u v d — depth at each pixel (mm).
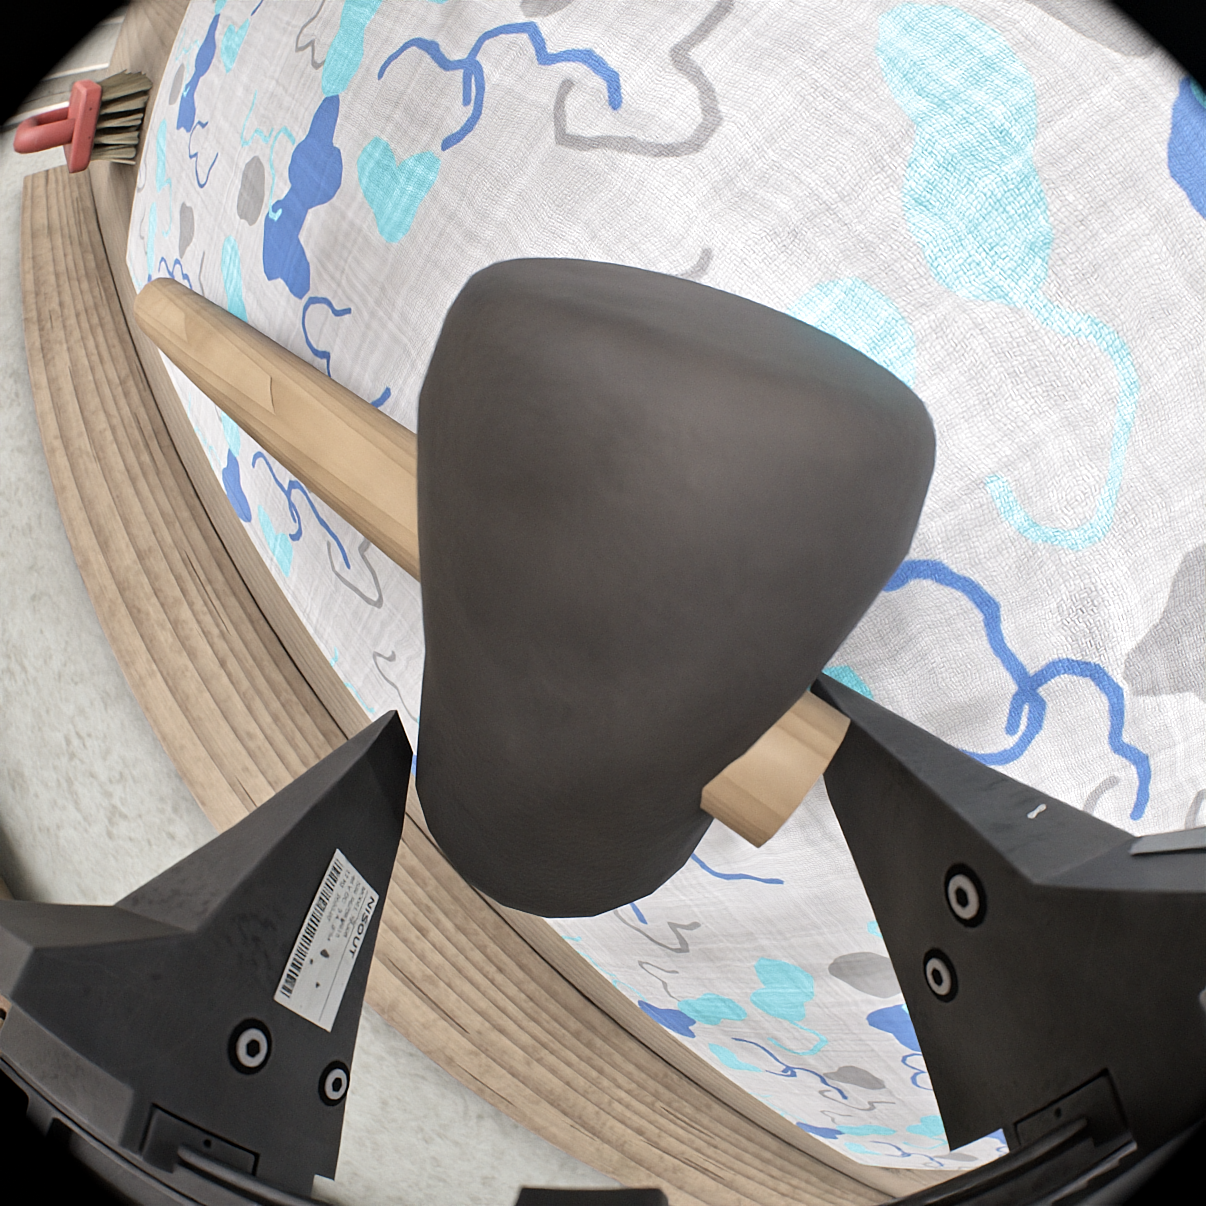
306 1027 53
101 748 199
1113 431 56
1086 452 60
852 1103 189
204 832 219
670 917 176
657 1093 262
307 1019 54
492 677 56
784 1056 192
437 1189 178
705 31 57
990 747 89
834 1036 163
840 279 70
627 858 75
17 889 132
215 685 240
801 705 69
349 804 74
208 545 265
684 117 68
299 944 57
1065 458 63
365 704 233
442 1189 179
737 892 149
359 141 100
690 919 170
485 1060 226
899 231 62
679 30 58
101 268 261
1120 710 70
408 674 194
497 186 91
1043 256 51
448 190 97
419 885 259
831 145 60
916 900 60
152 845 197
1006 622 79
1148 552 59
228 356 117
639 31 61
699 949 177
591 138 77
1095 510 63
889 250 64
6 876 130
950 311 64
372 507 91
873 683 98
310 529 192
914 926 60
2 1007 82
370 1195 156
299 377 108
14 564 191
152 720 210
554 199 87
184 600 245
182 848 208
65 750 184
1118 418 55
